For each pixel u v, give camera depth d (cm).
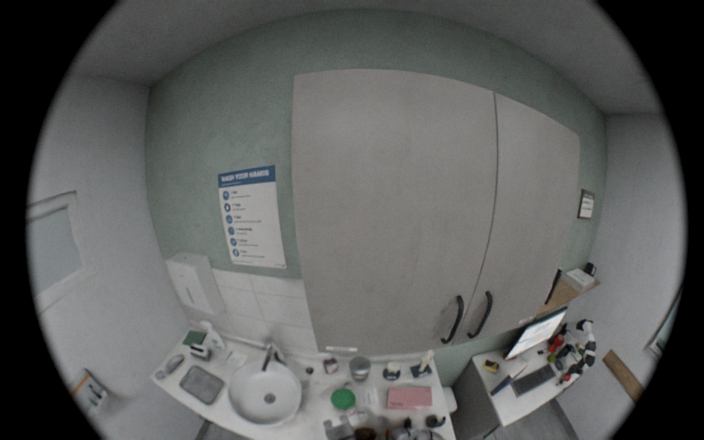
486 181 29.9
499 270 35.8
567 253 69.2
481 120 26.3
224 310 85.7
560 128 23.4
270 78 50.9
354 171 30.7
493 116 25.7
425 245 34.2
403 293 37.7
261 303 80.9
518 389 54.5
